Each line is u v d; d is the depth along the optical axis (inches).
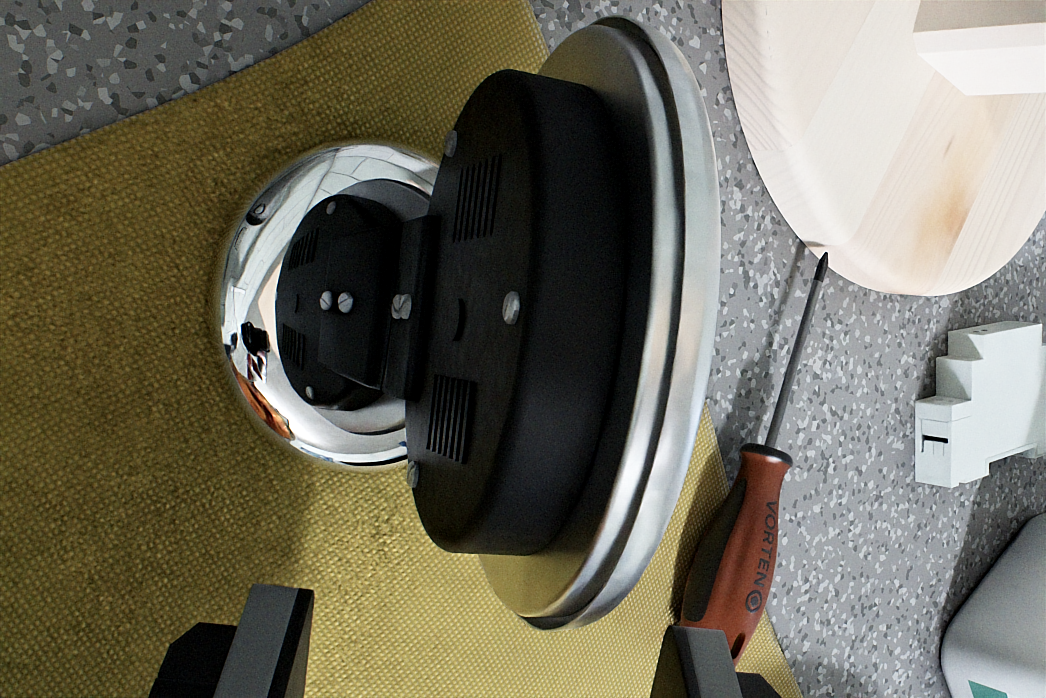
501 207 9.41
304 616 5.47
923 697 20.94
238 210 11.16
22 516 10.11
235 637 5.20
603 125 9.41
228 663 5.03
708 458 16.36
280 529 11.92
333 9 11.84
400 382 11.21
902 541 20.01
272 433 11.50
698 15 15.51
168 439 11.01
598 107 9.60
